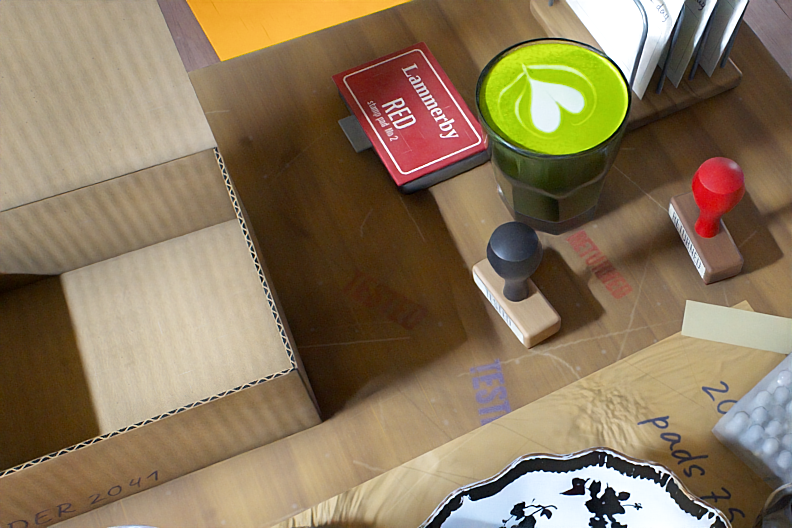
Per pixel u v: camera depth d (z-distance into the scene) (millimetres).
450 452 539
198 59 1763
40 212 526
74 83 497
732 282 600
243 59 659
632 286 595
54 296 566
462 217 611
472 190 621
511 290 554
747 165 642
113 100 508
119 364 549
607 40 658
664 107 647
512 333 575
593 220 615
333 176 620
